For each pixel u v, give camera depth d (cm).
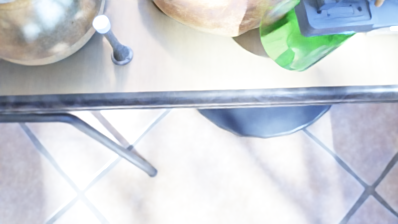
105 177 129.4
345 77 62.3
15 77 63.9
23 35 55.3
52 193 128.2
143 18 66.7
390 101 63.0
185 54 64.3
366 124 132.6
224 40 65.0
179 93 62.2
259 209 124.7
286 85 62.1
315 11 36.4
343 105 134.9
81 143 133.3
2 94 63.0
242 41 64.8
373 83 61.8
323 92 61.7
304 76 62.5
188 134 133.2
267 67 63.2
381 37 64.3
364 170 127.7
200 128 133.8
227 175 128.4
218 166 129.5
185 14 62.7
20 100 62.7
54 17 55.6
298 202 125.1
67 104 62.9
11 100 62.8
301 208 124.5
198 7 62.2
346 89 61.7
